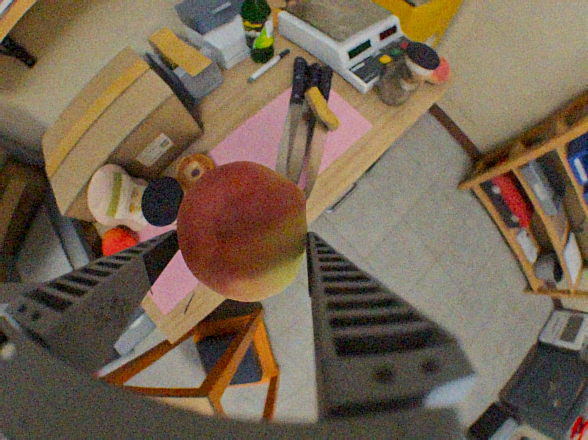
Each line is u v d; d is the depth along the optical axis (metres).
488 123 1.023
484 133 1.098
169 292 0.451
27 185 0.382
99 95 0.355
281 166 0.468
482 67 0.807
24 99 0.296
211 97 0.512
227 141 0.492
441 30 0.772
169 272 0.457
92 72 0.419
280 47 0.527
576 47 0.245
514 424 0.690
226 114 0.503
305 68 0.494
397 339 0.058
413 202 1.308
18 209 0.389
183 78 0.417
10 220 0.376
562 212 0.754
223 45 0.450
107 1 0.294
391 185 1.329
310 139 0.445
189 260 0.121
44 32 0.227
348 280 0.090
